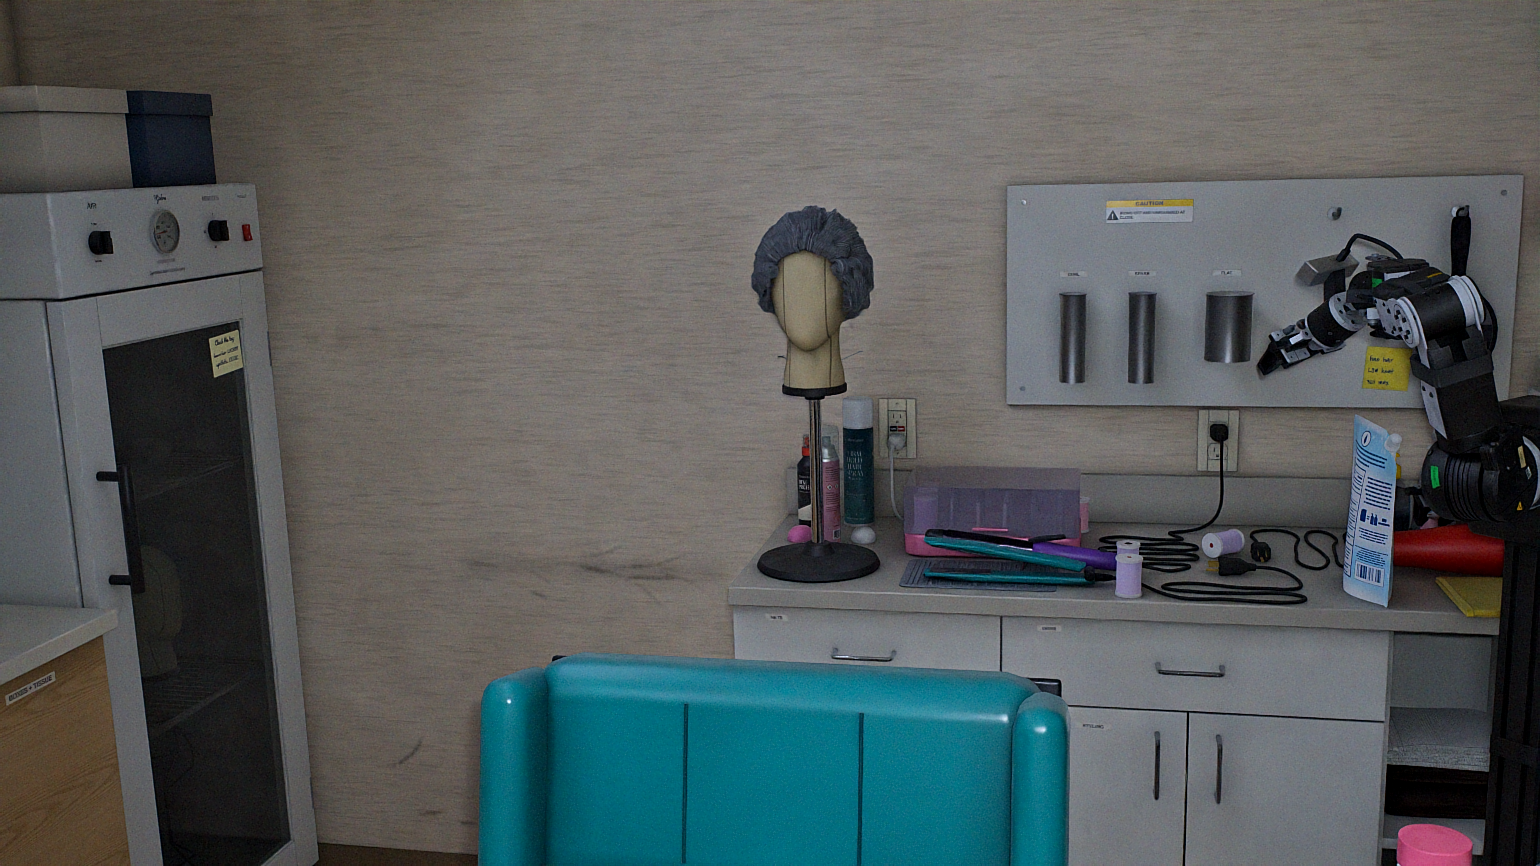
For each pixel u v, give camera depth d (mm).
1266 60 2527
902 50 2651
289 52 2898
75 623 2359
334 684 3160
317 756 3205
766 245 2347
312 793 3148
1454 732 2393
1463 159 2492
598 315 2871
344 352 3001
